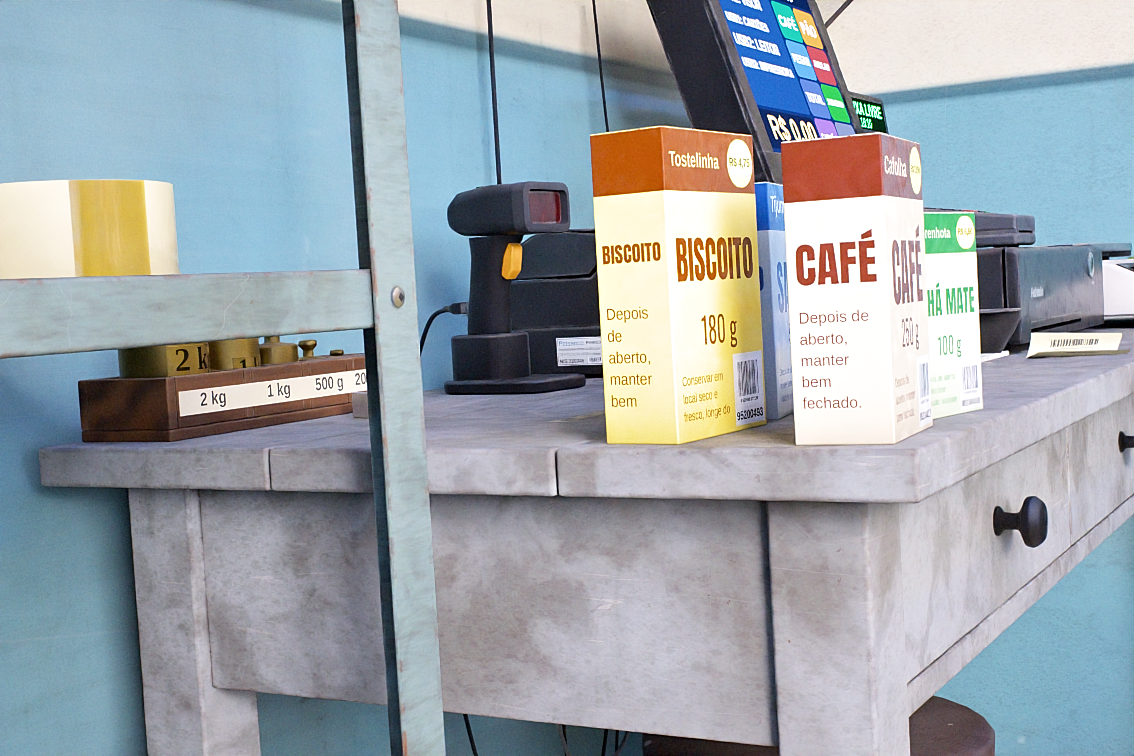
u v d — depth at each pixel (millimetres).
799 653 788
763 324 895
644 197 789
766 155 1547
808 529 780
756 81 1605
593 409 1055
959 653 940
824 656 781
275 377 1077
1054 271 1536
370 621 938
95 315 607
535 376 1308
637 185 790
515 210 1253
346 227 1399
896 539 805
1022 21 2237
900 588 809
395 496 772
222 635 1001
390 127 775
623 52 1887
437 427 982
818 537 778
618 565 848
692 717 833
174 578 1004
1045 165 2237
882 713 778
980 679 2344
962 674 2358
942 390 851
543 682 879
